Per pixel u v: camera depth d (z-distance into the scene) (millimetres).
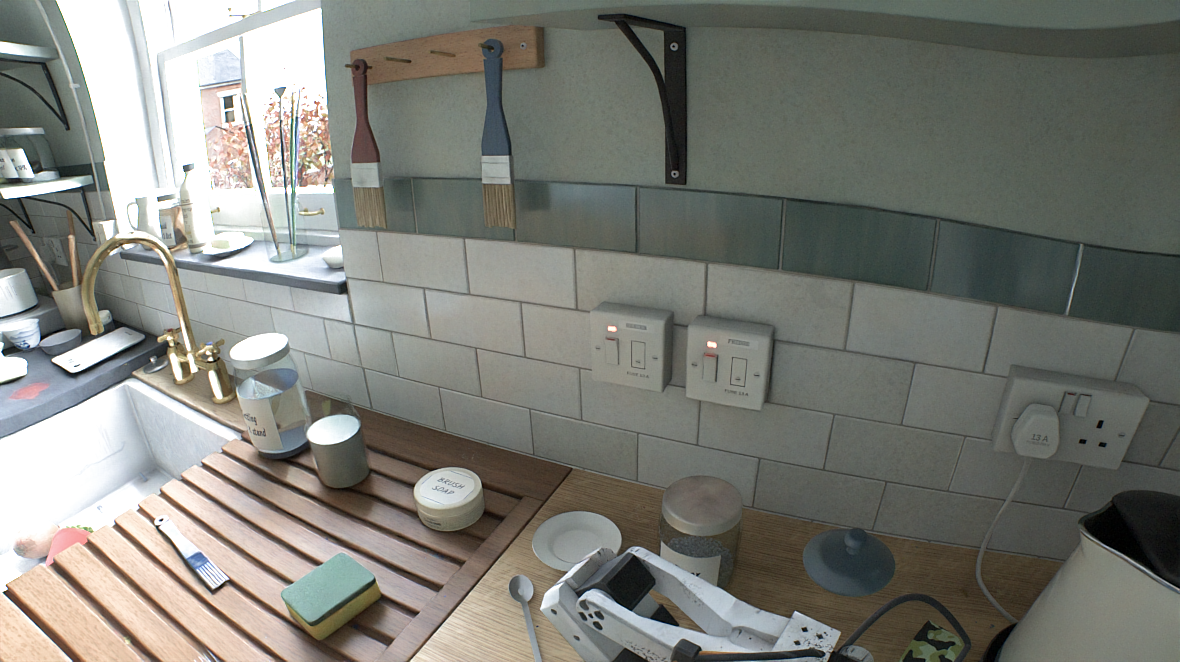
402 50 666
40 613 529
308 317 951
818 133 535
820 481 667
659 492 762
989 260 497
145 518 698
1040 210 461
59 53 1050
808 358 619
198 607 557
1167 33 281
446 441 880
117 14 1095
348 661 527
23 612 539
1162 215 412
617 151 630
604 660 316
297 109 930
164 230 1118
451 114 697
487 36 616
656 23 475
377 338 892
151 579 586
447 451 856
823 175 549
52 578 573
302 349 993
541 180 679
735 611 298
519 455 845
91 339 1284
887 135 506
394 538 705
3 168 1128
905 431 599
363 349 916
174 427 1066
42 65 1122
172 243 1130
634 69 586
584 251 685
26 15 1074
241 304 1036
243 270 971
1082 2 256
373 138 705
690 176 607
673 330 676
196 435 1016
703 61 554
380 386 932
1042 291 480
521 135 670
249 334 1060
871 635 521
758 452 688
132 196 1231
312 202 1080
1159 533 319
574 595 325
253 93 1074
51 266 1442
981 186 482
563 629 327
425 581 640
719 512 563
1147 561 386
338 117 773
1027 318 497
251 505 736
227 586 595
